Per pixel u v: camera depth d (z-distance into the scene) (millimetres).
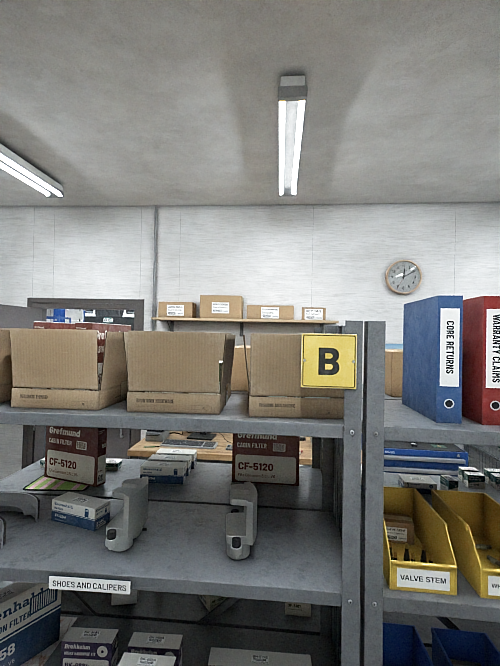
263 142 2436
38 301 3774
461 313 916
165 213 3685
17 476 1506
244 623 1292
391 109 2067
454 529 989
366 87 1891
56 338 968
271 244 3591
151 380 953
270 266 3589
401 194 3270
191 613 1333
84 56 1727
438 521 959
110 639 1101
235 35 1584
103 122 2254
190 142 2458
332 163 2710
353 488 861
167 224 3681
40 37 1628
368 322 864
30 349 977
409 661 1129
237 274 3615
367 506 858
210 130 2309
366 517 857
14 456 3777
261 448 1472
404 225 3489
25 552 996
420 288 3468
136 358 951
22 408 980
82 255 3750
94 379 966
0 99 2068
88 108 2120
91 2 1450
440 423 910
